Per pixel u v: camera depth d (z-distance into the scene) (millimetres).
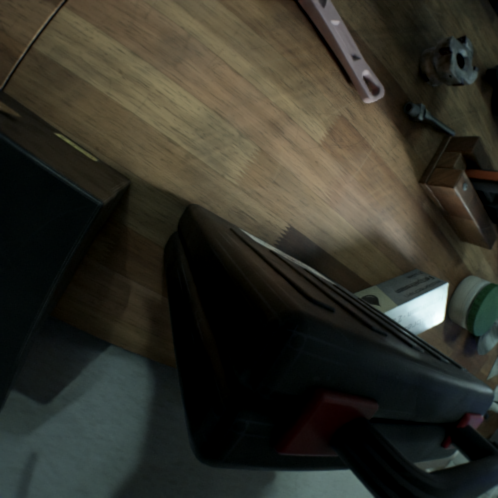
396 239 350
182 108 227
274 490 229
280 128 261
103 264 239
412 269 377
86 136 207
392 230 343
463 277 433
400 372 84
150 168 232
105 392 227
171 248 214
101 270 239
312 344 66
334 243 317
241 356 70
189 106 229
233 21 219
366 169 306
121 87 206
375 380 78
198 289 134
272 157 266
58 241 92
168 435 227
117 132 215
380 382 80
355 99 279
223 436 66
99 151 214
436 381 96
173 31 206
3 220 83
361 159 300
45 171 85
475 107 346
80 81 193
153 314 267
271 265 118
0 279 87
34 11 161
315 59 253
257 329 70
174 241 221
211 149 245
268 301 74
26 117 144
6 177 80
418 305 318
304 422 67
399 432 99
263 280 86
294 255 303
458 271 422
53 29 172
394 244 351
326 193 296
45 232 90
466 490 59
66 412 180
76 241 95
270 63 241
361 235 328
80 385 214
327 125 276
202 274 124
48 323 252
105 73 198
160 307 268
